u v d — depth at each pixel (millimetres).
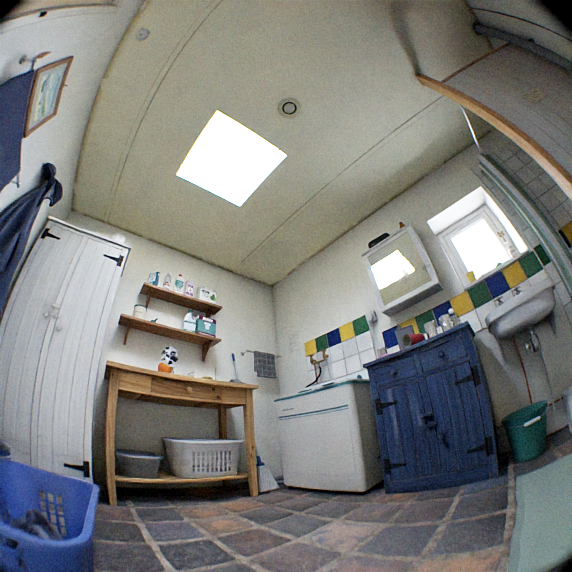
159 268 2238
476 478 676
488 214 1500
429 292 1549
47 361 926
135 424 1467
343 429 1338
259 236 2437
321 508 982
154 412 1618
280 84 1185
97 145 1285
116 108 1090
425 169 1766
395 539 481
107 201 1764
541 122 404
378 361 1353
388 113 1349
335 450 1321
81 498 405
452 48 748
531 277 991
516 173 1104
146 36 699
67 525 299
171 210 2010
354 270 2262
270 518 896
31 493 281
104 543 365
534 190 980
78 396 987
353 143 1597
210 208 2061
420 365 1157
